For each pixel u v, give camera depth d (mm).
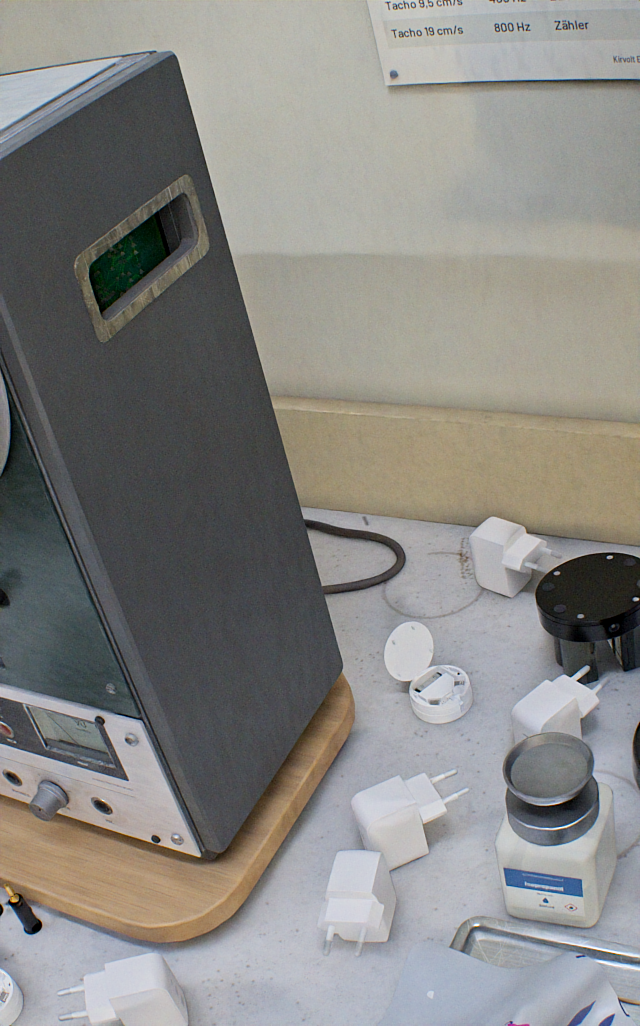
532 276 837
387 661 819
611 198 772
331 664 781
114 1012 627
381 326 925
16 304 498
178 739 639
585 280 819
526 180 793
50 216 509
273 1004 658
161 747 643
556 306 843
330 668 781
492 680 835
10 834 763
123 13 848
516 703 812
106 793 696
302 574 736
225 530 658
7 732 706
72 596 589
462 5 728
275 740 729
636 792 725
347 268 906
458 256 855
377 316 921
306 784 755
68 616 602
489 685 831
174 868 714
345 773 795
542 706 734
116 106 536
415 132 808
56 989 694
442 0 732
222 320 633
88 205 530
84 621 598
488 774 766
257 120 859
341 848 744
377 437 968
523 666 839
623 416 873
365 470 995
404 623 824
